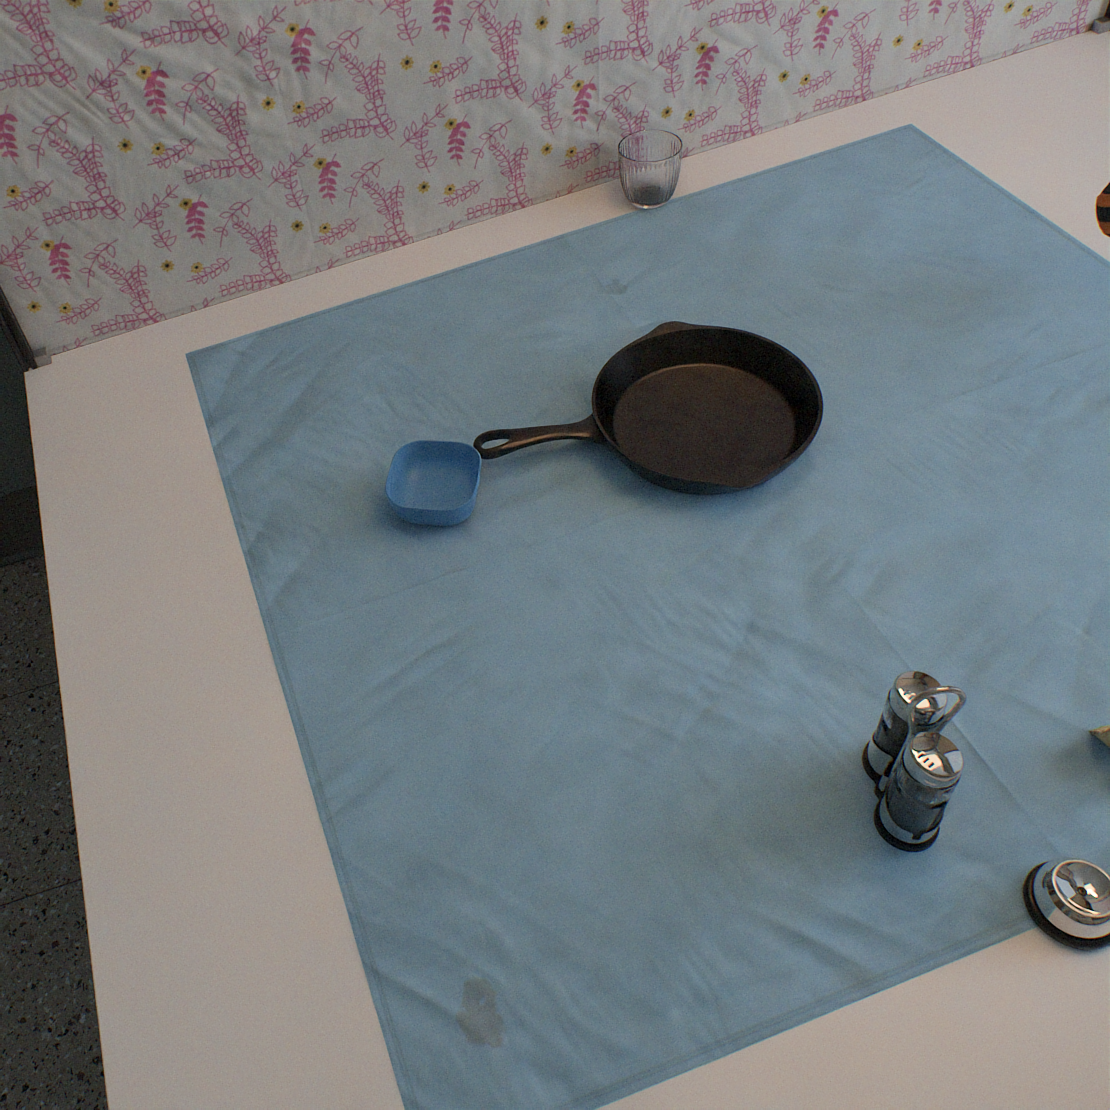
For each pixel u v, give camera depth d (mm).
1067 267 1308
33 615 2183
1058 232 1354
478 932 873
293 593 1139
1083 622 983
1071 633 977
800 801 908
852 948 824
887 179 1481
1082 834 857
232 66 1298
